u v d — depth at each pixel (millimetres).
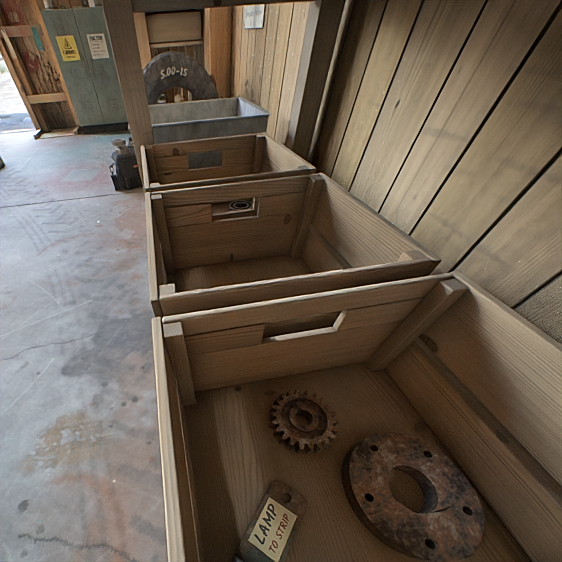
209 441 370
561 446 234
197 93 1367
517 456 271
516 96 359
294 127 773
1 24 2667
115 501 646
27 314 1111
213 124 806
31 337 1022
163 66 1261
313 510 312
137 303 1124
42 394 853
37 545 596
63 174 2277
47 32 2725
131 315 1077
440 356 332
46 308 1130
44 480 684
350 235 458
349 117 664
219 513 314
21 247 1483
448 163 456
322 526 302
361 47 592
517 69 354
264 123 827
